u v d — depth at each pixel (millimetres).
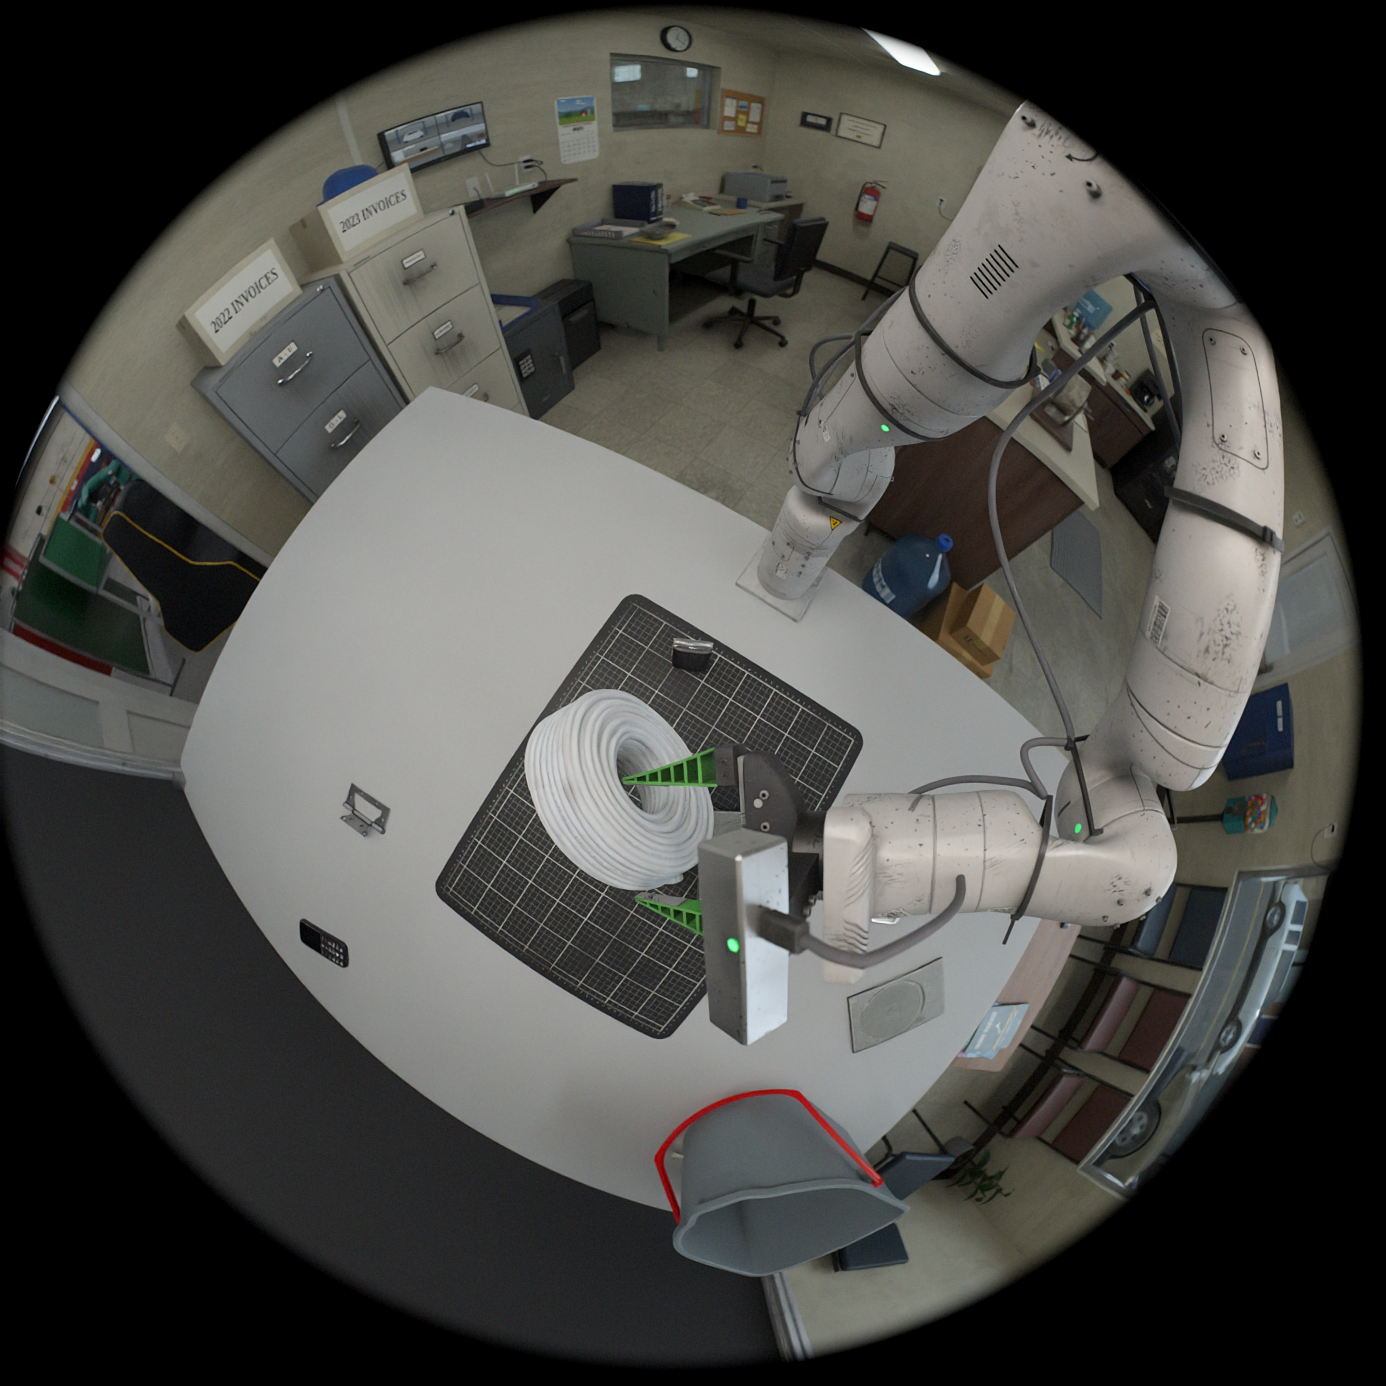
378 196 351
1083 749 152
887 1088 475
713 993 142
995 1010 889
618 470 728
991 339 108
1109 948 1213
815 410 325
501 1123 448
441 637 650
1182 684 76
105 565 786
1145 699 97
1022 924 546
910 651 659
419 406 788
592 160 928
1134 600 1781
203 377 411
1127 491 1865
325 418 790
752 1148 342
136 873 257
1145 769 99
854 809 167
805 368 2033
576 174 977
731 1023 132
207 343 293
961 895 138
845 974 153
